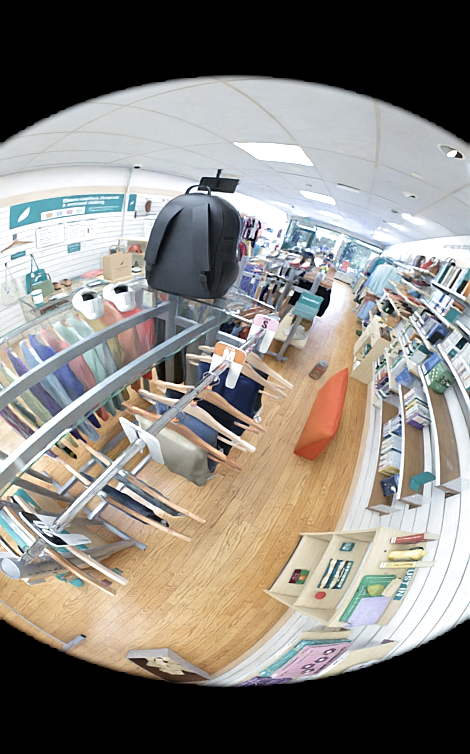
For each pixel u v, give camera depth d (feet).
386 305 9.369
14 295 5.666
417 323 5.383
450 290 3.565
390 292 9.847
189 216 1.869
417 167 1.239
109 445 4.118
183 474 2.925
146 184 6.738
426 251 7.282
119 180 5.418
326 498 5.014
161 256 2.369
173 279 2.591
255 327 2.844
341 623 0.832
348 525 3.975
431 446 3.347
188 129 1.730
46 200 3.671
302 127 1.246
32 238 4.678
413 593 0.875
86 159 2.678
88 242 7.243
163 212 1.821
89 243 7.335
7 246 3.930
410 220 5.675
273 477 5.335
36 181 2.423
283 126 1.348
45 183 2.857
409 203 3.741
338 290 21.992
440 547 1.351
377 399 6.220
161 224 1.931
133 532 3.571
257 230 16.723
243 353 2.035
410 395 4.385
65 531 2.274
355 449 6.419
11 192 1.989
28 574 0.435
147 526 3.773
